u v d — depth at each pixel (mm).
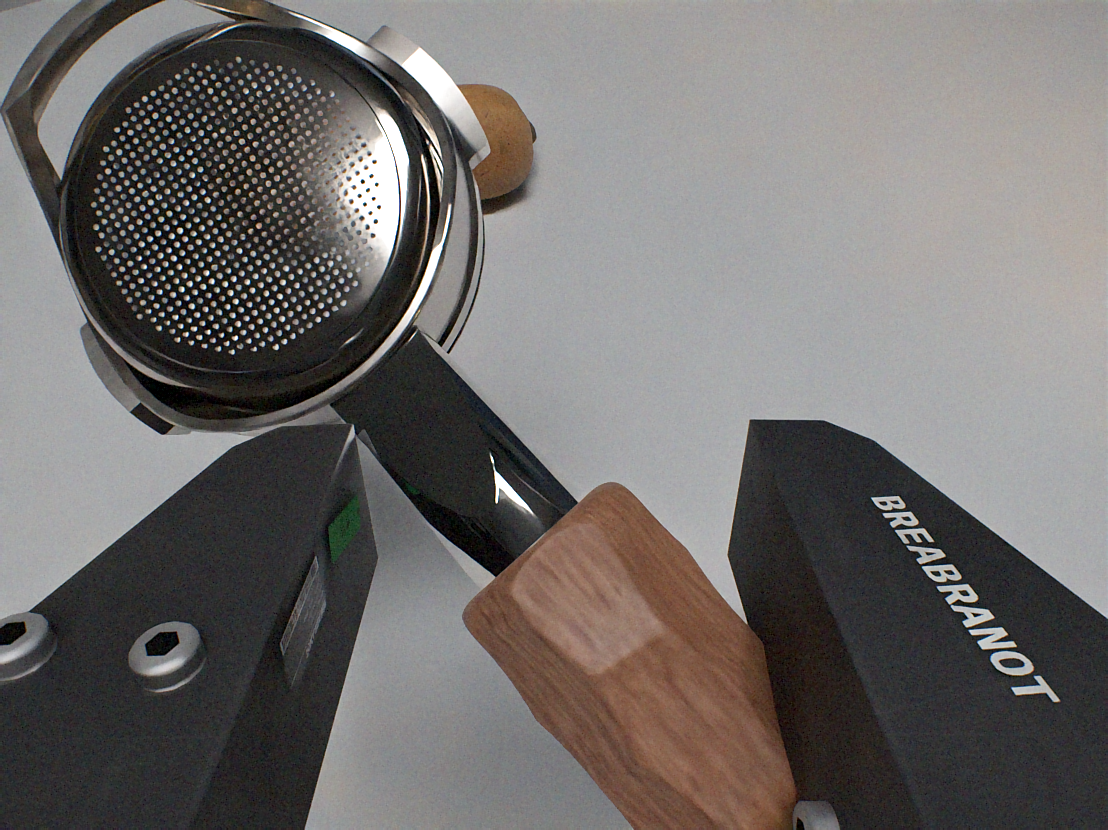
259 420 104
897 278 299
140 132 112
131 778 59
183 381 112
